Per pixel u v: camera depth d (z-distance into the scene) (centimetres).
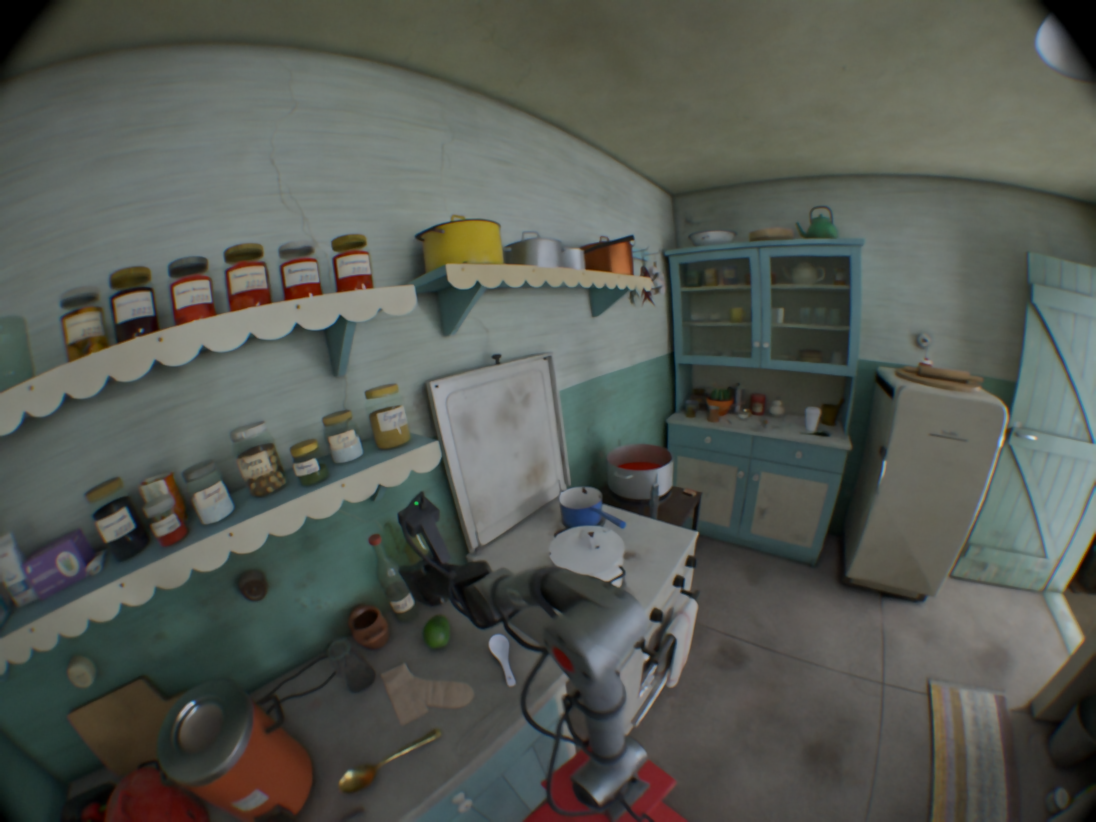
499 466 106.5
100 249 24.5
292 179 50.1
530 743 62.5
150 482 37.7
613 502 149.5
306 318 44.2
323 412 67.9
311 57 40.3
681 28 47.4
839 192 121.4
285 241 53.5
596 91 80.6
